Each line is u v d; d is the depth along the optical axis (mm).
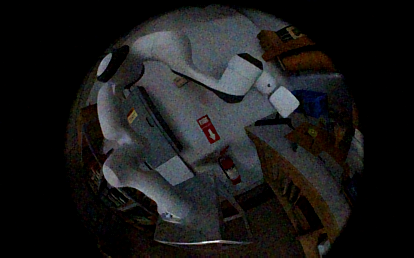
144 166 897
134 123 556
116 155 176
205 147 861
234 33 313
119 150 195
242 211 817
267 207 889
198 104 672
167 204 311
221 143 857
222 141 848
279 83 588
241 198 1189
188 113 699
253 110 727
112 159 160
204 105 681
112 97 123
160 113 664
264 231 676
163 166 919
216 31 301
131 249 739
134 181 220
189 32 284
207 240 222
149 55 103
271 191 1022
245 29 258
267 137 500
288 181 632
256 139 624
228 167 838
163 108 648
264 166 974
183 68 172
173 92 597
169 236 273
